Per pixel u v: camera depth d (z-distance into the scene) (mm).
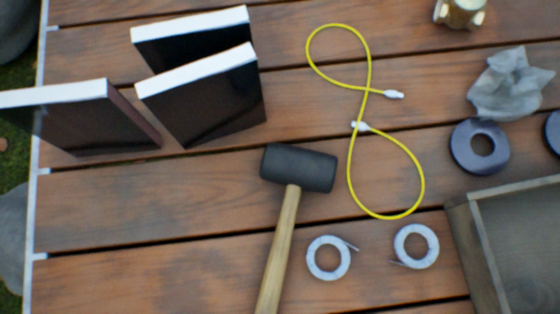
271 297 562
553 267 594
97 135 570
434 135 662
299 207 630
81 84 463
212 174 646
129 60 706
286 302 589
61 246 615
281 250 577
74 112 488
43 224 624
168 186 641
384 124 669
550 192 626
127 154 657
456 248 607
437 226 619
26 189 1069
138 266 605
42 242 616
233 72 478
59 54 710
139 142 615
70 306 589
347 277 599
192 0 741
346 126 668
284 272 577
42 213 629
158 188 640
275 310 563
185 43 503
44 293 594
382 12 730
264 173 597
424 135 662
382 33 718
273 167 590
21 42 1235
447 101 680
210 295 593
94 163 656
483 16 674
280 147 601
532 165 646
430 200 631
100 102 470
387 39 714
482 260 531
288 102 681
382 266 603
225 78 484
